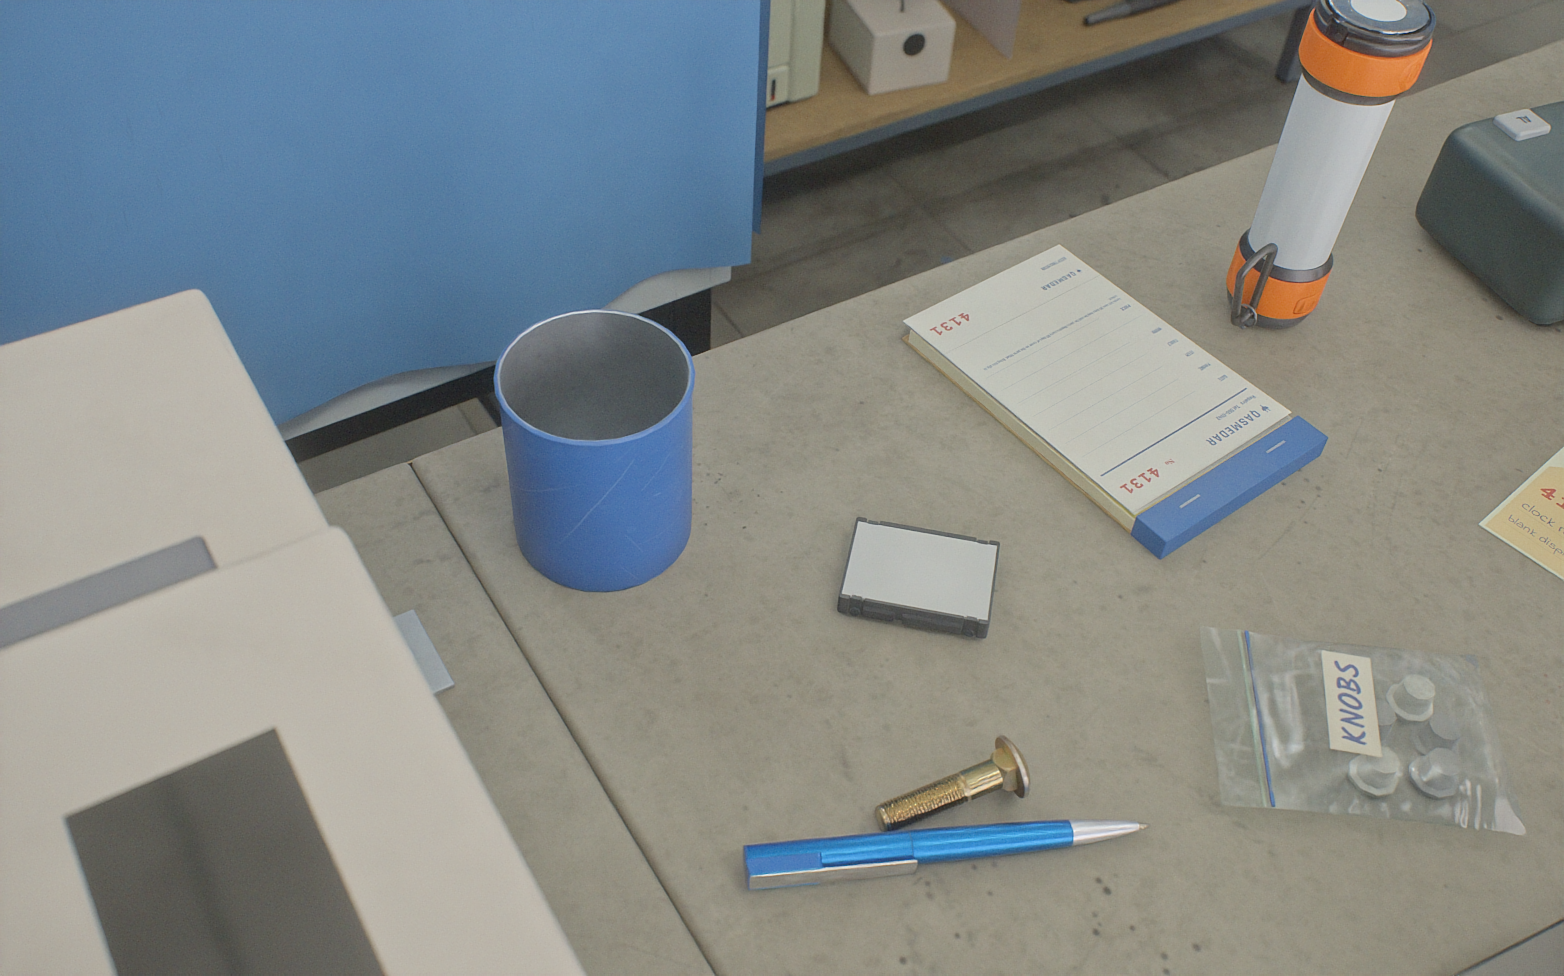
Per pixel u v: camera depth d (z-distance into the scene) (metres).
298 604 0.341
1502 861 0.523
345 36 0.781
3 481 0.395
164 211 0.779
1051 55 2.247
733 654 0.565
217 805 0.305
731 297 2.128
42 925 0.285
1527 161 0.708
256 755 0.313
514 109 0.849
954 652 0.571
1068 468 0.634
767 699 0.552
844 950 0.486
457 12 0.792
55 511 0.389
